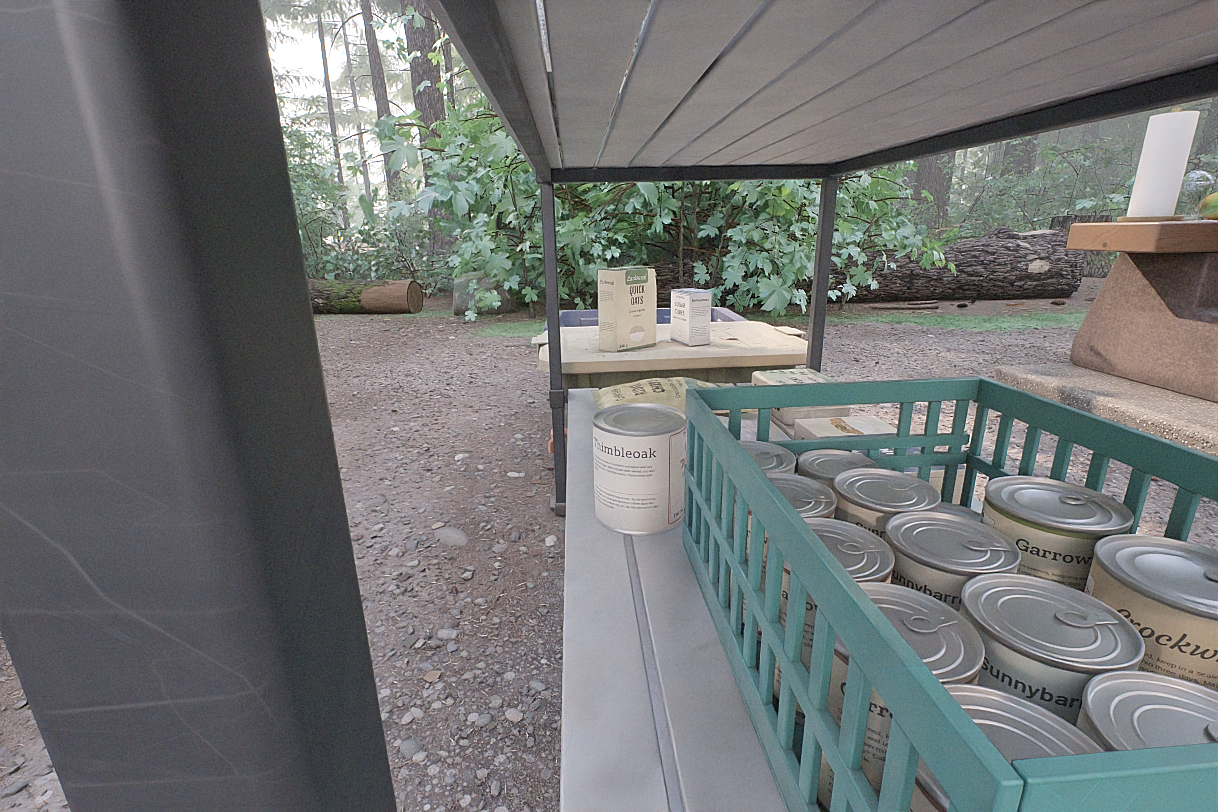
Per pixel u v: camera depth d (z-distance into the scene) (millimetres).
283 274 59
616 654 442
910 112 594
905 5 304
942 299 4664
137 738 55
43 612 51
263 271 56
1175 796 160
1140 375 1843
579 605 501
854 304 4534
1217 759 160
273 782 58
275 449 57
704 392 539
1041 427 488
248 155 54
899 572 369
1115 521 389
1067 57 407
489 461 1558
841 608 242
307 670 61
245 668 54
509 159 4126
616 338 1293
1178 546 357
